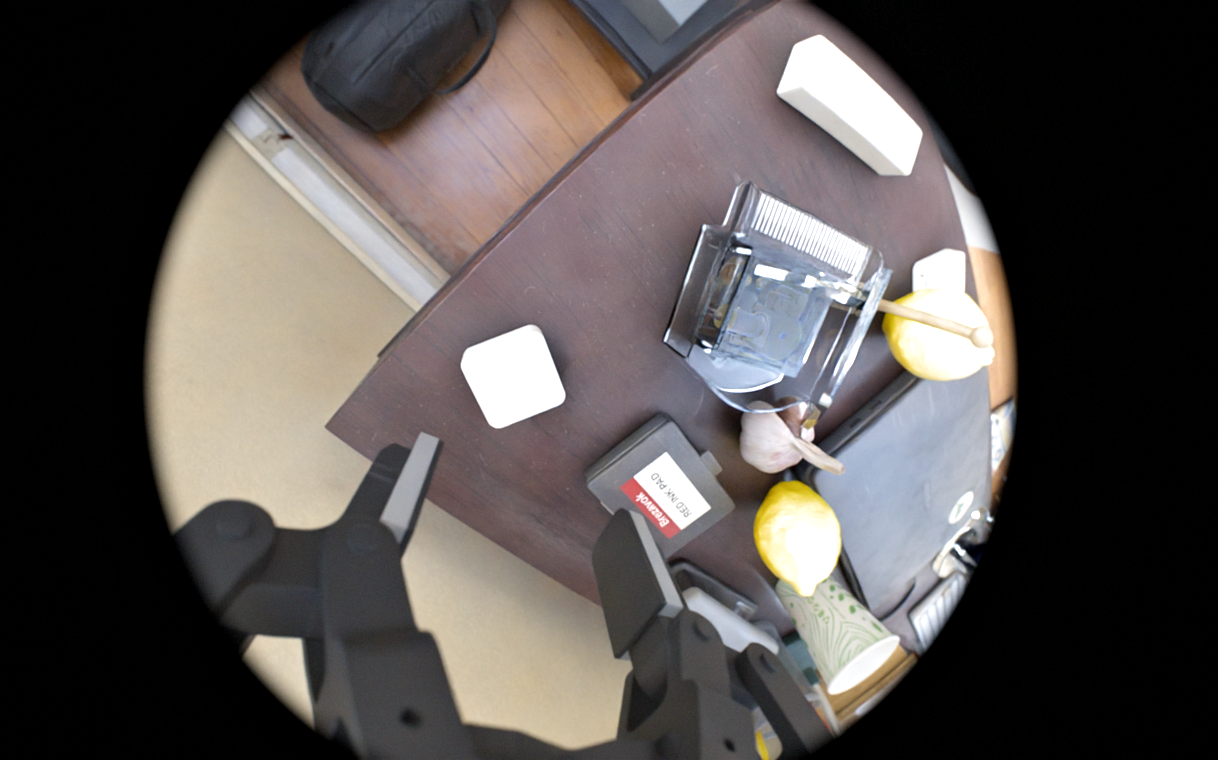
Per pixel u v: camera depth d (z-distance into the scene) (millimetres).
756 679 75
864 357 283
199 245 330
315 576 54
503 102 814
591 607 482
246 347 312
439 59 646
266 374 313
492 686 275
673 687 66
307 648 55
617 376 246
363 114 639
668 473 262
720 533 324
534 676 317
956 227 256
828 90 177
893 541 359
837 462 226
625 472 254
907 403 281
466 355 206
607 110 861
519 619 359
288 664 173
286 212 556
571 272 215
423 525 350
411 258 773
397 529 68
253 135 581
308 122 742
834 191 226
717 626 296
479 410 236
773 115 201
